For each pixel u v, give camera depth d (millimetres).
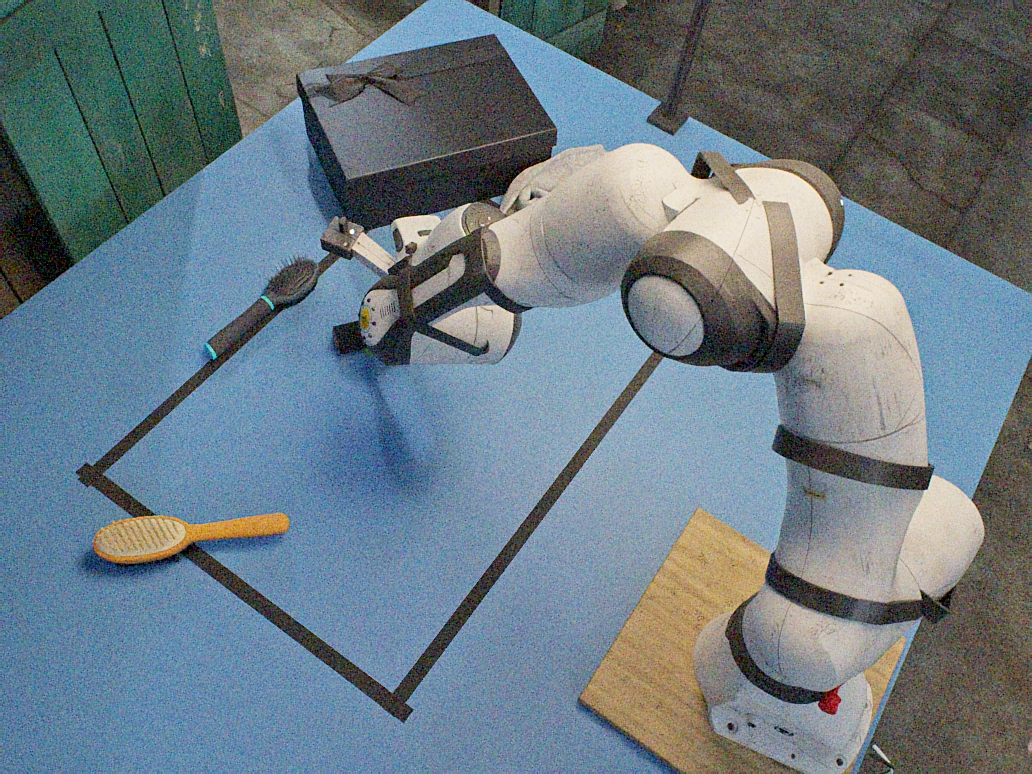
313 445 1184
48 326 1240
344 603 1075
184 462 1151
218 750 973
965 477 1264
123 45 1364
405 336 904
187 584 1067
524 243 775
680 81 1517
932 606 736
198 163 1680
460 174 1376
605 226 697
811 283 637
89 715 979
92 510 1104
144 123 1483
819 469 657
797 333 616
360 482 1162
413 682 1033
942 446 1288
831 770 1005
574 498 1182
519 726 1020
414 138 1338
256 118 2612
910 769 1809
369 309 929
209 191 1403
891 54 3105
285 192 1418
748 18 3130
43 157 1294
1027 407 2337
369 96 1377
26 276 1561
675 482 1211
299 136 1488
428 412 1229
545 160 1437
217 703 999
